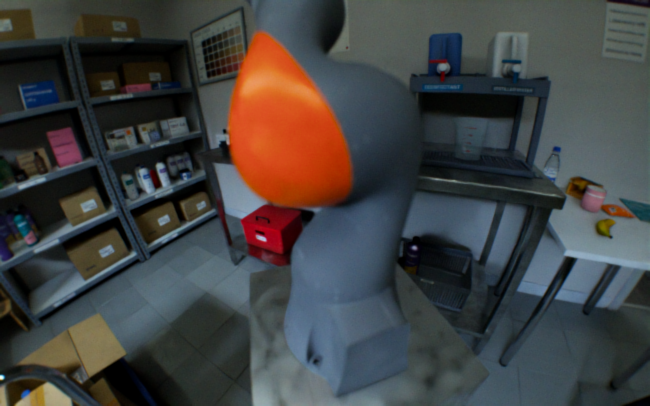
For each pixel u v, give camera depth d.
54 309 1.191
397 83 0.223
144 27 1.695
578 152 0.836
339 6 0.260
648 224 0.552
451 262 1.177
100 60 1.467
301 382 0.320
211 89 1.858
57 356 0.622
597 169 0.810
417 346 0.360
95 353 0.607
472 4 0.832
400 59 1.095
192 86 1.886
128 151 1.525
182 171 2.028
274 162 0.194
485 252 1.188
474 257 1.314
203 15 1.576
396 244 0.294
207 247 1.918
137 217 1.704
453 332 0.374
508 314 1.097
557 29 0.701
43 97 1.020
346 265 0.281
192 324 1.198
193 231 2.179
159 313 1.260
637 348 0.683
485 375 0.293
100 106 1.545
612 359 0.697
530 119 0.905
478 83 0.707
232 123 0.210
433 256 1.351
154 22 1.757
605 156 0.772
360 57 1.188
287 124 0.187
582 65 0.702
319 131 0.189
